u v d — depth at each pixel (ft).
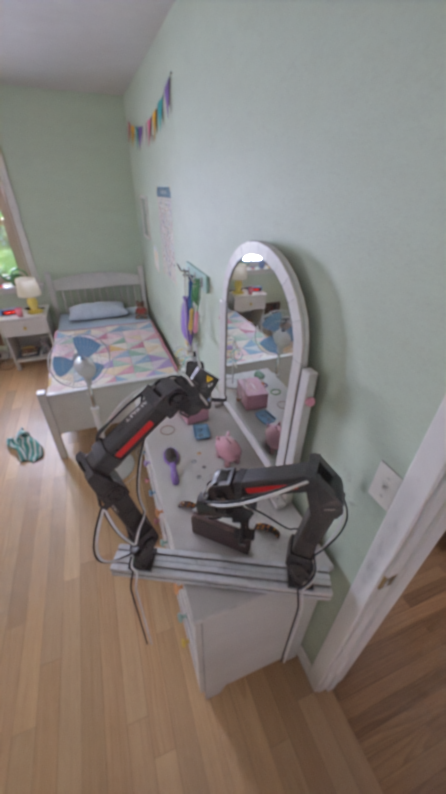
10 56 6.718
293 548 2.714
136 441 2.306
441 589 5.584
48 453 8.220
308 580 2.918
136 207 11.294
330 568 3.255
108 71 7.557
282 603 3.410
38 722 4.155
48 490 7.245
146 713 4.238
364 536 2.834
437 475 1.976
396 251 2.005
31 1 4.614
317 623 4.040
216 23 3.575
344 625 3.342
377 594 2.818
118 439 2.237
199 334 6.679
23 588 5.509
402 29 1.719
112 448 2.217
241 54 3.222
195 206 5.398
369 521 2.732
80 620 5.120
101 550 6.091
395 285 2.057
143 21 5.146
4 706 4.276
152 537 2.924
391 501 2.425
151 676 4.554
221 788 3.723
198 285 5.541
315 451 3.325
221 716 4.223
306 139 2.573
